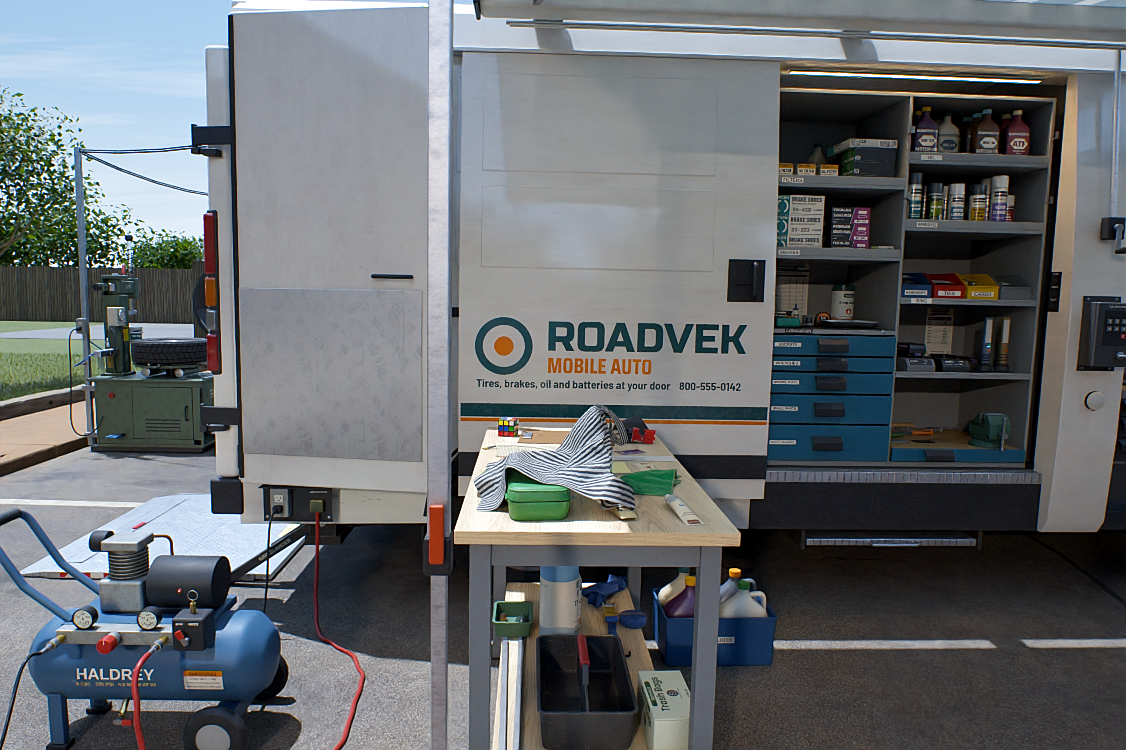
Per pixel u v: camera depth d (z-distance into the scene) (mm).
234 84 2789
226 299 3028
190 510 4401
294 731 2282
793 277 3708
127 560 2192
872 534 3306
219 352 3046
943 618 3181
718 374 3048
